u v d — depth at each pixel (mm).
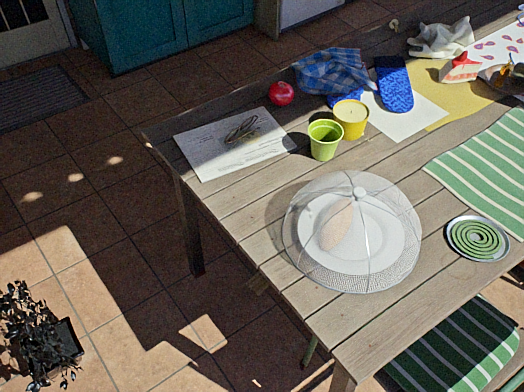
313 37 3134
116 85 2814
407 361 1306
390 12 3313
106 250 2102
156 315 1912
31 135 2547
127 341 1847
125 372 1776
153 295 1968
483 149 1433
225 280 2010
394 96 1553
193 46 3038
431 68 1682
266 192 1330
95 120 2626
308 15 3131
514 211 1290
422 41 1780
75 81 2832
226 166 1383
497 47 1748
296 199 1315
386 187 1191
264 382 1753
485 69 1670
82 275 2025
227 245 2120
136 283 2001
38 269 2044
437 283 1156
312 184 1300
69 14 2904
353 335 1073
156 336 1859
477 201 1309
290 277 1162
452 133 1480
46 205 2257
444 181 1354
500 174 1371
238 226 1256
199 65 2943
